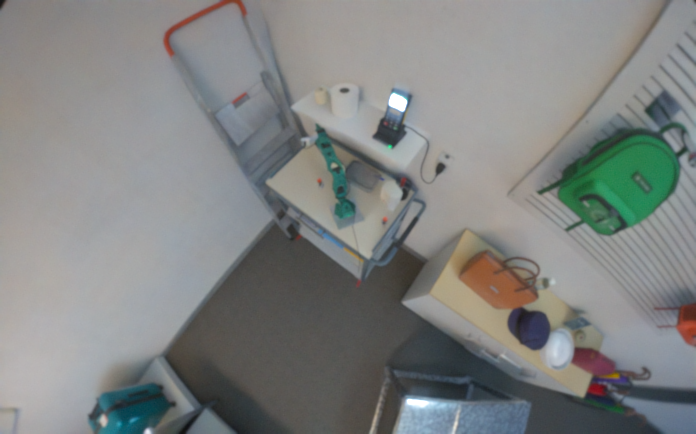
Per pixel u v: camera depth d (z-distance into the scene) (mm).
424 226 1464
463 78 575
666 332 392
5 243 265
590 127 373
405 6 484
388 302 1783
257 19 782
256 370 1558
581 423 1093
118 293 911
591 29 225
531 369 922
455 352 1588
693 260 228
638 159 223
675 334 359
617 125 307
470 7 385
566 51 309
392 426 1362
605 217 333
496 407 790
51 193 424
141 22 417
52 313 516
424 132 857
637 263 445
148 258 1037
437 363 1562
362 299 1799
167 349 1541
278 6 704
